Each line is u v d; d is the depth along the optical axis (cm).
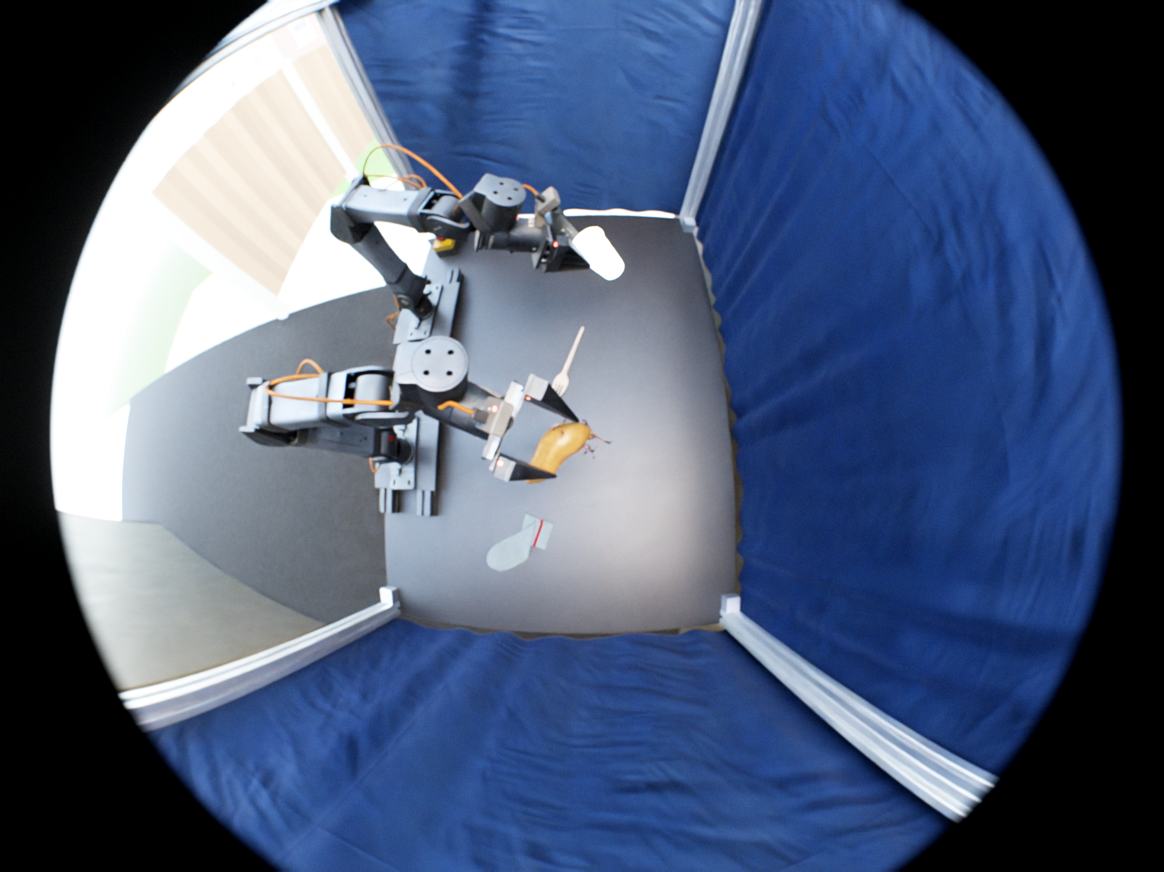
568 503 72.8
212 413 161.3
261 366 167.2
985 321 11.7
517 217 39.3
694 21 24.1
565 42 33.0
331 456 151.7
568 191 82.7
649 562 69.8
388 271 55.3
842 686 25.4
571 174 75.9
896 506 25.7
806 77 20.3
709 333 81.1
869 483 31.4
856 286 30.2
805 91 22.5
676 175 73.8
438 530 71.6
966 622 11.3
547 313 82.7
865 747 14.1
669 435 75.6
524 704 38.5
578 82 44.7
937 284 17.1
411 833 9.7
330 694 28.8
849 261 29.8
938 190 11.6
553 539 71.2
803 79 21.2
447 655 52.2
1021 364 8.2
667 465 74.2
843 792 10.1
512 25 26.5
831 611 34.5
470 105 48.0
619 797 19.1
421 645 55.6
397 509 71.5
